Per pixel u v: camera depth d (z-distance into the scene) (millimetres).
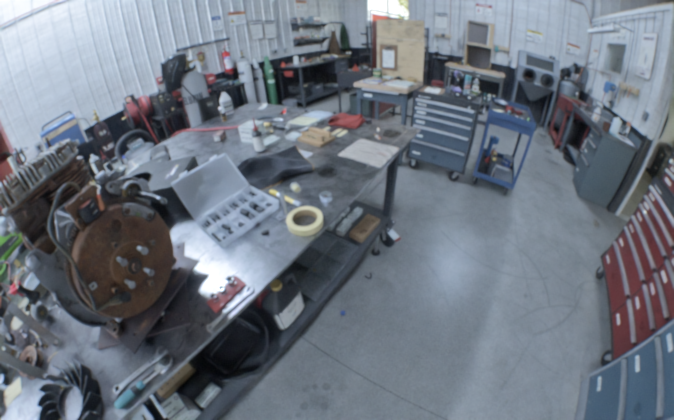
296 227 715
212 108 1816
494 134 3360
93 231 331
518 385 852
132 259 408
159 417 692
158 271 495
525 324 1123
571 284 1225
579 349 850
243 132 1274
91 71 1949
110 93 2286
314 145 1191
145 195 427
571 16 2180
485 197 2141
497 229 1795
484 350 1076
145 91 2683
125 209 401
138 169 938
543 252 1517
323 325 1361
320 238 1528
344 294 1520
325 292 1225
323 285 1257
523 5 2747
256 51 3881
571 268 1328
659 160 1809
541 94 3259
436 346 1165
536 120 3934
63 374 331
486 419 769
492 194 2167
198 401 753
